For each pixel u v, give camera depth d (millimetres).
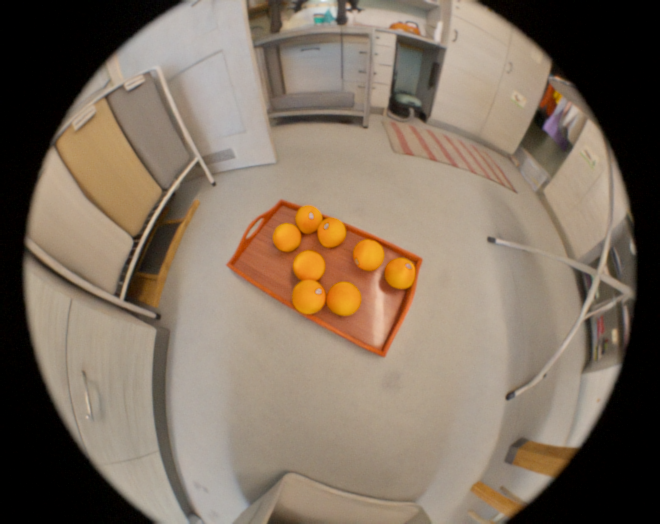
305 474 289
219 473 249
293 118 1178
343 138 943
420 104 1021
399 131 1015
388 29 353
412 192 714
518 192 812
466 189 749
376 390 412
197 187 817
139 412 187
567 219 490
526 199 788
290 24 377
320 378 433
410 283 454
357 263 490
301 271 453
